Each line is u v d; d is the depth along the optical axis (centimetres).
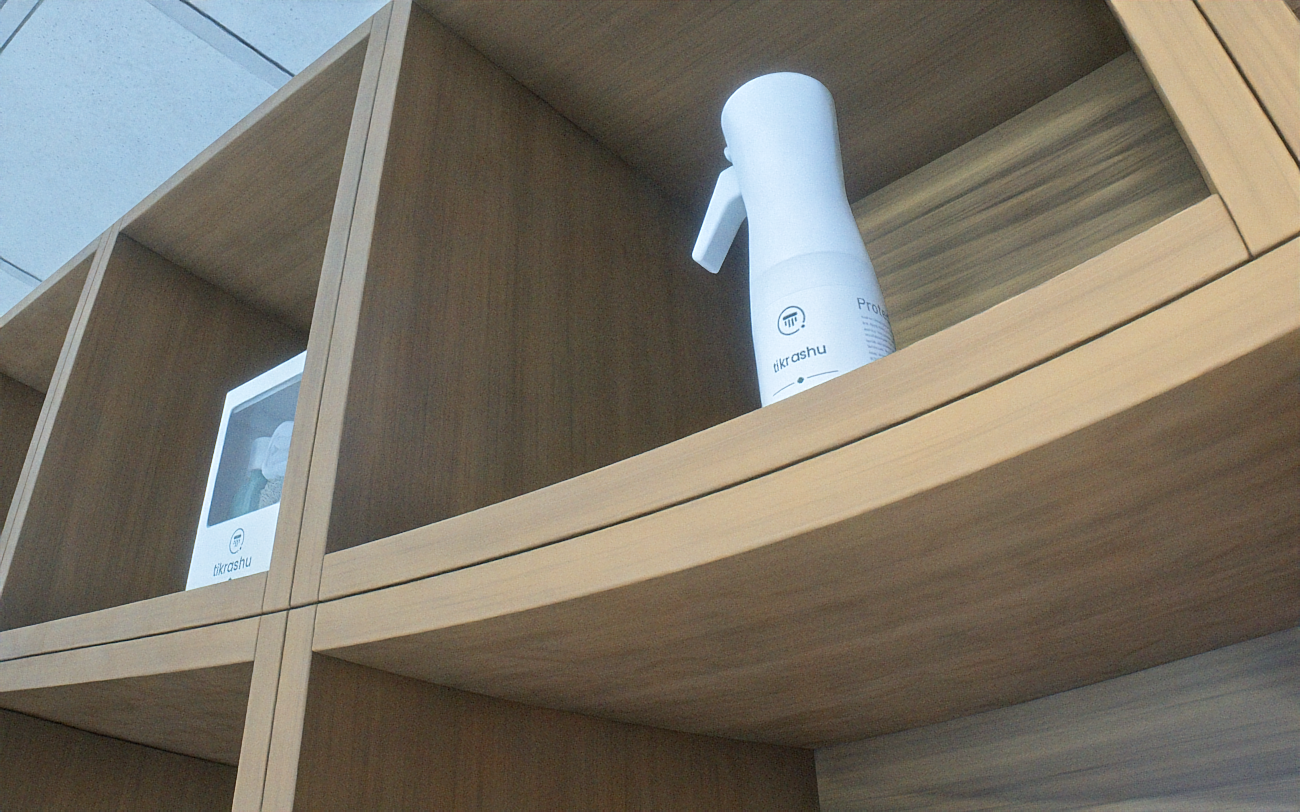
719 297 65.6
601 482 26.4
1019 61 59.6
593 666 30.2
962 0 56.3
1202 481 21.0
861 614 26.6
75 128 102.2
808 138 42.1
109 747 50.0
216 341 73.6
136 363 67.0
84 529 56.7
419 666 30.7
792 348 34.6
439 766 30.5
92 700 41.6
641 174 66.5
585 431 47.7
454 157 51.9
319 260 73.6
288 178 67.2
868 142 64.4
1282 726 32.7
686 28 57.9
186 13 91.0
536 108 60.8
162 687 37.0
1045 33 58.0
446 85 54.8
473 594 26.9
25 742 46.7
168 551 60.3
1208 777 33.4
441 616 27.2
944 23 57.5
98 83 97.5
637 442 50.3
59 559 54.2
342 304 42.2
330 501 34.4
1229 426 18.9
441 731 31.5
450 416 41.5
